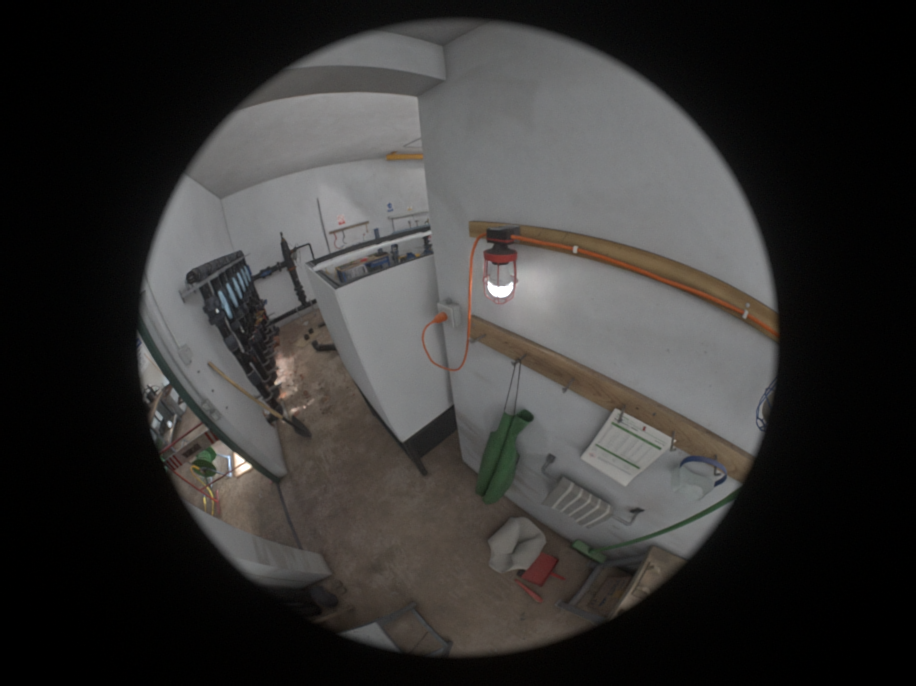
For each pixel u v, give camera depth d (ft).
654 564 1.245
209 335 4.173
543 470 2.599
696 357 0.969
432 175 2.014
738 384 0.703
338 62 0.613
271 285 12.432
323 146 7.681
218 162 3.494
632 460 1.603
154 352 1.686
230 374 4.846
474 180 1.712
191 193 3.202
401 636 1.761
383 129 7.795
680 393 1.133
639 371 1.384
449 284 2.706
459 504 4.859
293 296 14.004
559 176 1.201
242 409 4.671
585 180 1.090
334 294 2.375
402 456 6.141
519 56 0.719
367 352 2.914
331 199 13.029
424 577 3.214
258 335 8.089
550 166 1.201
